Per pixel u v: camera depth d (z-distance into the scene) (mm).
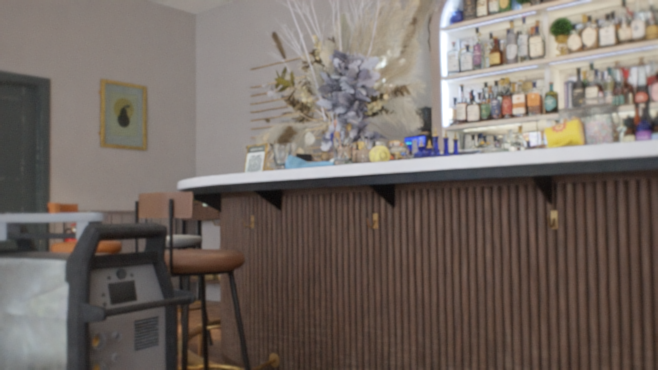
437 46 4553
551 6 4031
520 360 2091
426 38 4962
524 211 2092
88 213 1580
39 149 5475
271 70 6075
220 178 2721
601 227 1929
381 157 2263
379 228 2476
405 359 2375
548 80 4120
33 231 5454
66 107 5658
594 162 1740
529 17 4259
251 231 2951
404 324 2382
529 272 2087
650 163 1646
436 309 2300
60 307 1437
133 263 1571
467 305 2220
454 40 4711
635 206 1869
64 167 5622
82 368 1386
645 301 1843
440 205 2297
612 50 3774
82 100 5782
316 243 2677
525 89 4316
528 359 2070
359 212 2539
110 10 6042
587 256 1960
